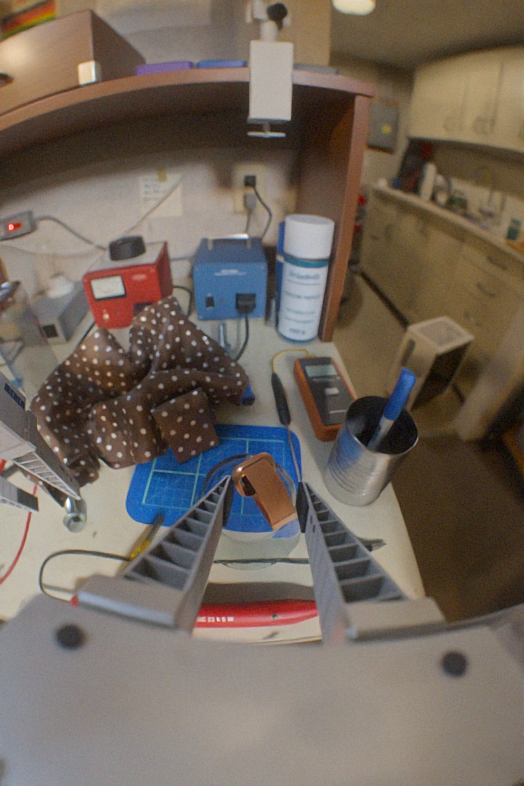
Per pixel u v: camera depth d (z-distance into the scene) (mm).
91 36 143
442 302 1503
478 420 1196
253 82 201
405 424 252
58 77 170
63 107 194
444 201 1598
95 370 336
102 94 194
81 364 340
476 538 964
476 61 727
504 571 846
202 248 495
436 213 1335
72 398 329
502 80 665
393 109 1746
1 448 143
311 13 249
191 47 306
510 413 1066
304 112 373
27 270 602
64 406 295
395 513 276
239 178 515
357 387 1575
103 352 327
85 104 207
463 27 561
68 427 294
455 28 602
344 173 295
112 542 255
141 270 427
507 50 505
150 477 304
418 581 226
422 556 943
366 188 2433
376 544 249
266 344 471
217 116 400
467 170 1490
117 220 558
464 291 1296
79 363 340
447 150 1608
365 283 2569
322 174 369
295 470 312
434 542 976
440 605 806
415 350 1261
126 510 279
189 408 292
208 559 101
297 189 521
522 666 162
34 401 282
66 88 183
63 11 189
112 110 269
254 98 215
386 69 1483
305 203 480
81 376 352
